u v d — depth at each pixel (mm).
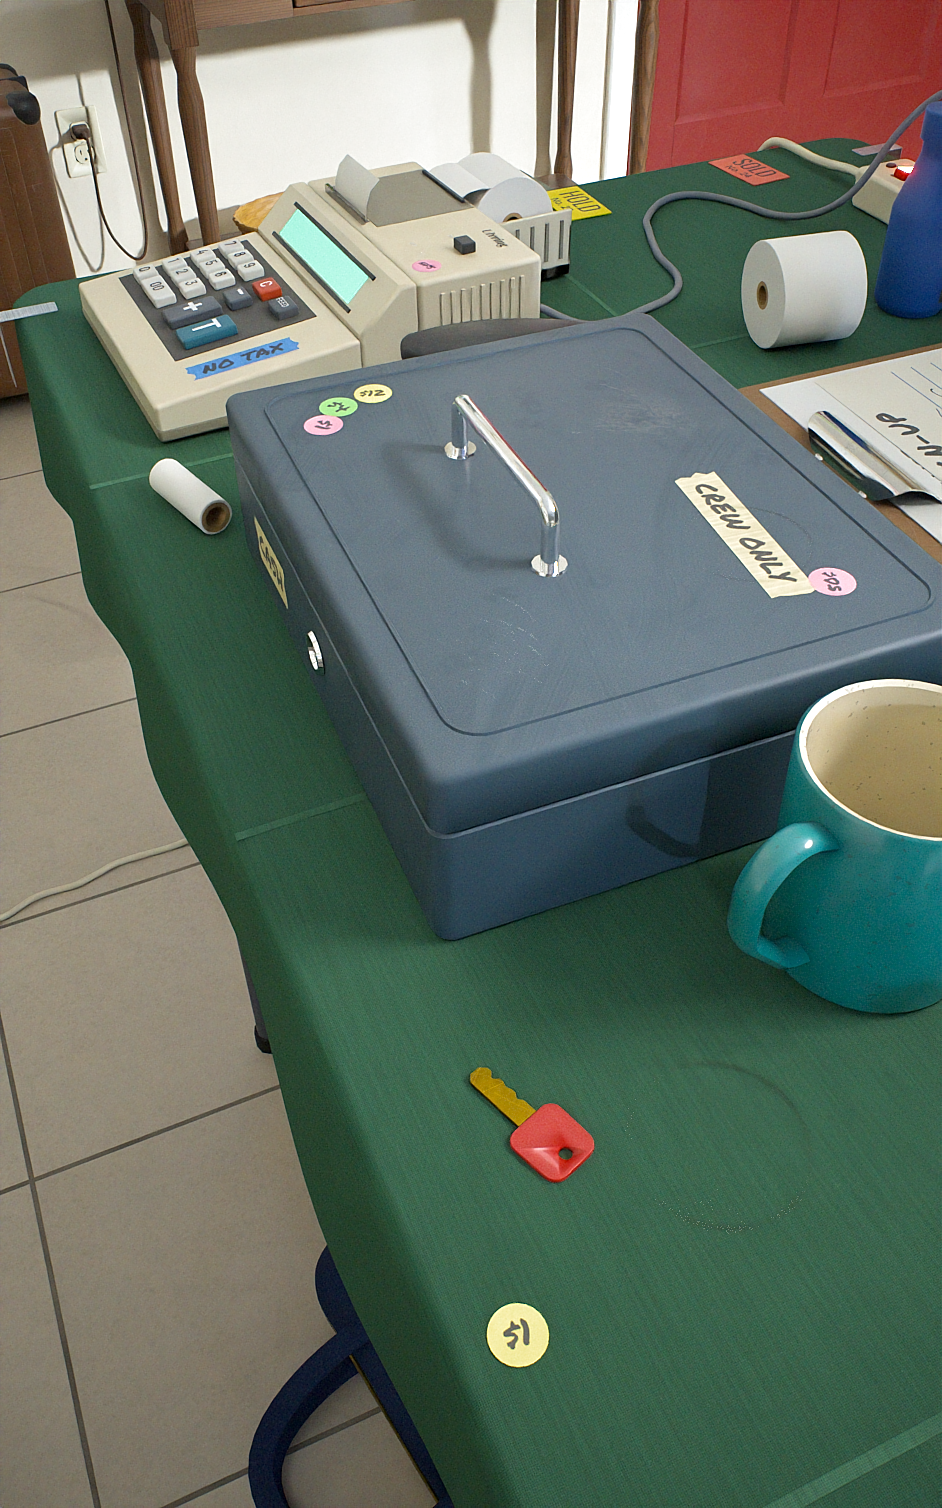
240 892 555
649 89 2259
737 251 976
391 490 569
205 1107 1284
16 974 1410
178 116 2316
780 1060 457
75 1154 1250
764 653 479
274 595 650
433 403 626
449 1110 445
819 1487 356
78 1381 1094
